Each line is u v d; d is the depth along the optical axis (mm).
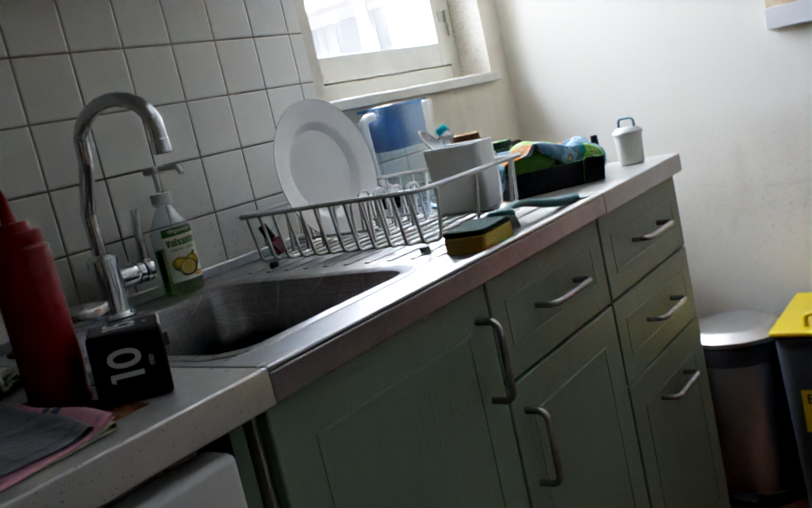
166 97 1458
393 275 1168
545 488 1222
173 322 1281
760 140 2092
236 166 1571
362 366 927
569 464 1285
